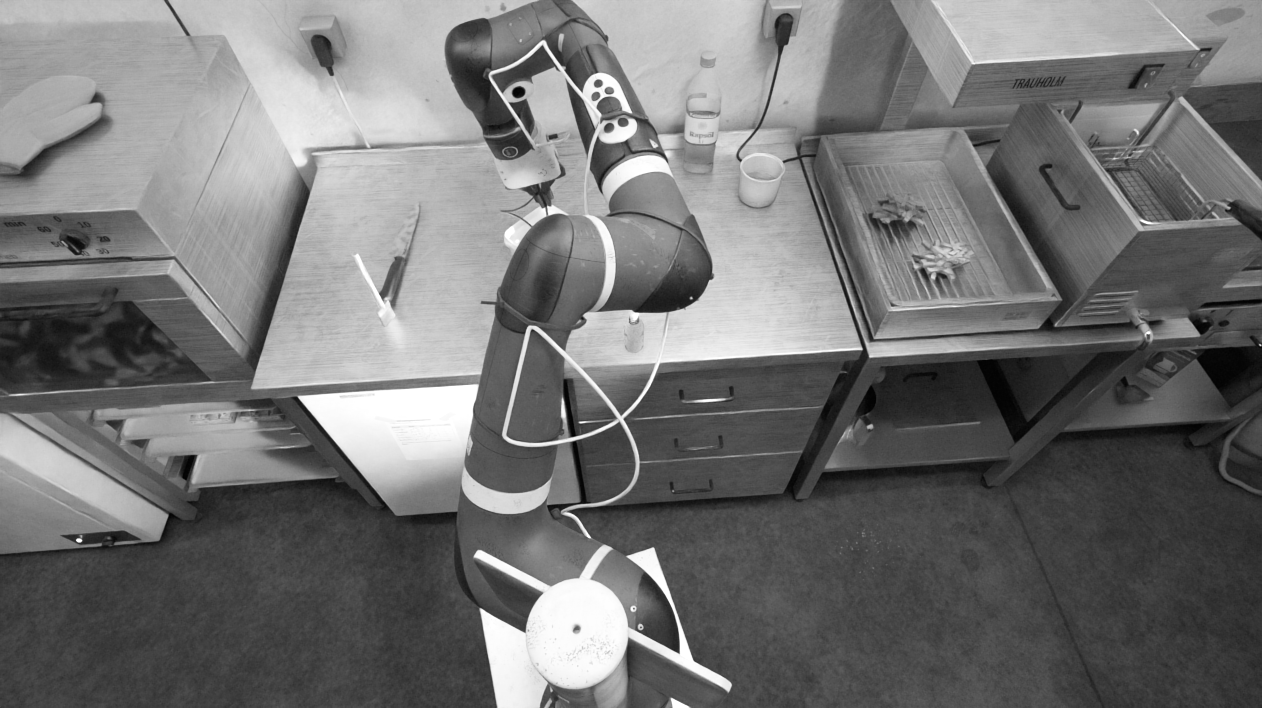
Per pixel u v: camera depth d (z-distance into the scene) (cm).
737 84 156.4
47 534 184.5
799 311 135.5
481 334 132.9
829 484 207.4
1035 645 180.2
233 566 194.7
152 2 132.7
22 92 117.1
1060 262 130.5
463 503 77.5
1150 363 201.4
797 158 162.3
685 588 189.5
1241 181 120.0
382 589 190.3
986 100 99.6
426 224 151.2
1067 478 207.9
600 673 50.1
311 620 185.7
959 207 152.7
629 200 75.9
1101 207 119.2
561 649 50.9
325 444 167.4
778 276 141.0
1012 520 200.2
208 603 188.8
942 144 158.9
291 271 143.2
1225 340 155.6
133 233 107.4
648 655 55.8
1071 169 126.1
